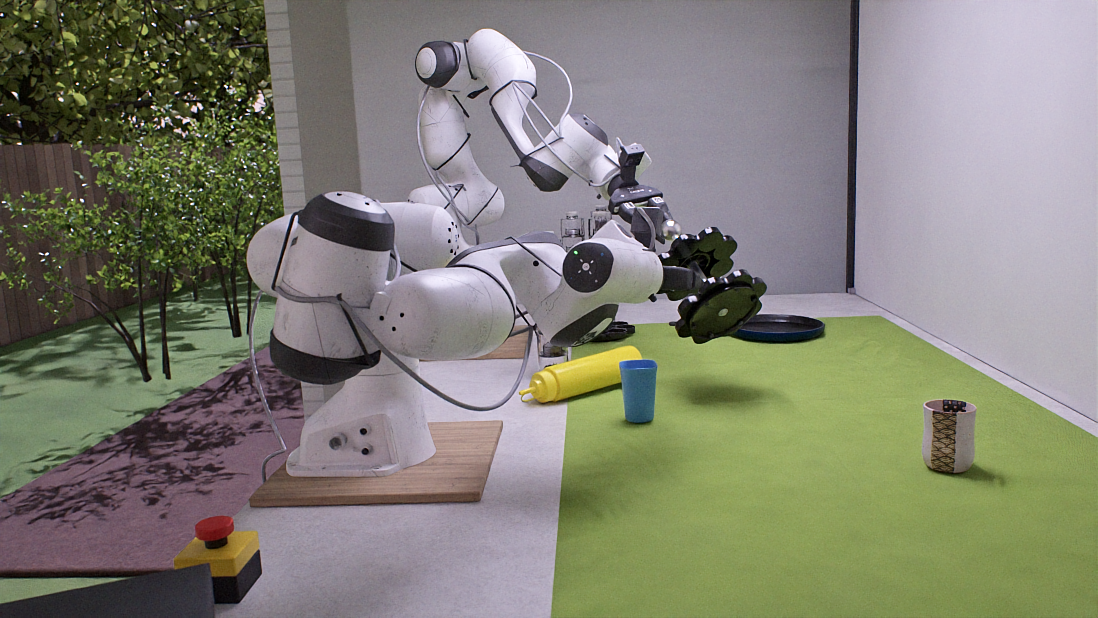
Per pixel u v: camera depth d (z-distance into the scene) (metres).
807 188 2.887
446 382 1.820
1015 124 1.622
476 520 1.124
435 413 1.603
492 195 2.110
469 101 2.914
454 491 1.186
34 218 8.439
